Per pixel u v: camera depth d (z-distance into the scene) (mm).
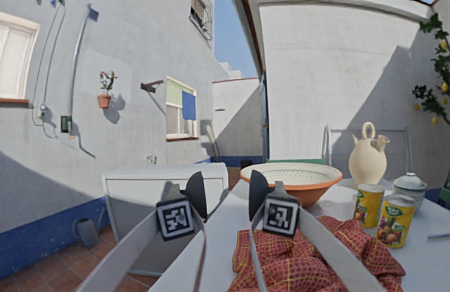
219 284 222
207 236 374
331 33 1195
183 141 3333
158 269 931
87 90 1311
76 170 1222
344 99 1241
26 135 735
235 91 4763
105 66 1486
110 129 1654
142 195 888
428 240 180
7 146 570
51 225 876
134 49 1885
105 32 1370
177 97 3229
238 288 199
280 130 1412
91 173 1394
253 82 4610
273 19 1320
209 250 319
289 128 1391
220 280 232
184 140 3372
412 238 214
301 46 1289
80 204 1223
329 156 1285
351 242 190
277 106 1400
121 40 1633
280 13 1294
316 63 1273
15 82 629
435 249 146
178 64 3044
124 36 1664
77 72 1158
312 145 1351
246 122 4762
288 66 1341
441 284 73
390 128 1135
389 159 1158
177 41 2926
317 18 1209
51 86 917
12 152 613
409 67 992
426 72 921
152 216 78
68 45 983
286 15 1283
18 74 636
